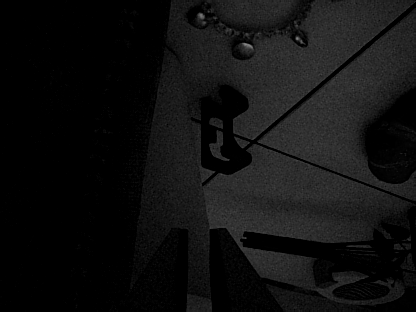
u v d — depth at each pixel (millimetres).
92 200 217
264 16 357
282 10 352
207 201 568
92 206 216
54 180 212
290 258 683
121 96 236
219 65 397
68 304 199
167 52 375
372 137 435
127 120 234
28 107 218
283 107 435
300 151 485
